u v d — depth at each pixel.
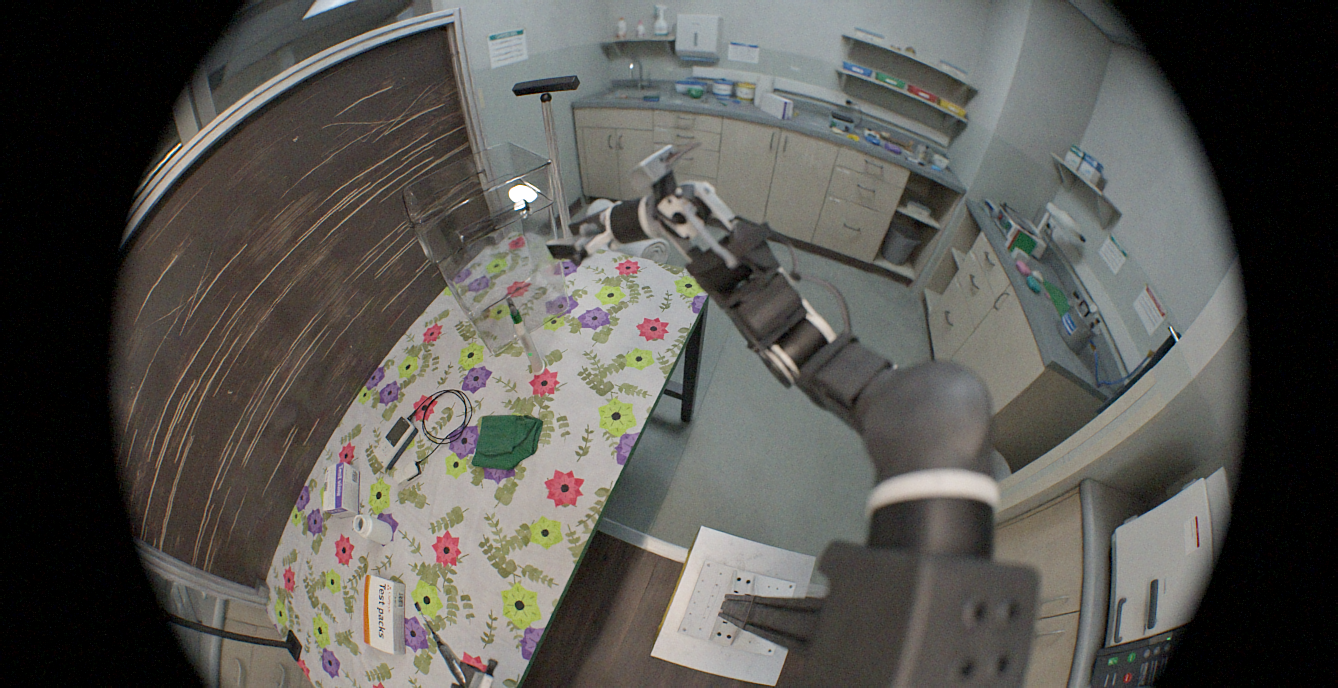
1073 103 0.564
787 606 0.346
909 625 0.106
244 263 0.271
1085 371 0.697
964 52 1.021
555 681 0.879
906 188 2.026
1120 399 0.340
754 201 2.120
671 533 1.257
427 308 0.850
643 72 2.015
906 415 0.217
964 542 0.140
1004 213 1.171
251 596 0.240
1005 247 1.118
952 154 1.574
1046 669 0.268
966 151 1.377
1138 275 0.488
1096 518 0.368
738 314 0.391
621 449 0.643
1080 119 0.596
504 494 0.577
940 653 0.091
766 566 0.777
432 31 0.412
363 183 0.498
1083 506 0.418
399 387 0.694
